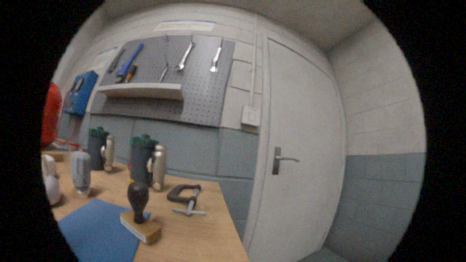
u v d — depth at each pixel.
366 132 0.572
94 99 0.296
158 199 0.195
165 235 0.101
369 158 0.521
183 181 0.381
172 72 0.436
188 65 0.456
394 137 0.257
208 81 0.475
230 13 0.590
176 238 0.103
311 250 0.622
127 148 0.386
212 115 0.470
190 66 0.458
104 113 0.328
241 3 0.579
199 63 0.470
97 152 0.177
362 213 0.440
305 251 0.600
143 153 0.221
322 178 0.649
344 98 0.818
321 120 0.681
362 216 0.426
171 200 0.203
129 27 0.348
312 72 0.727
